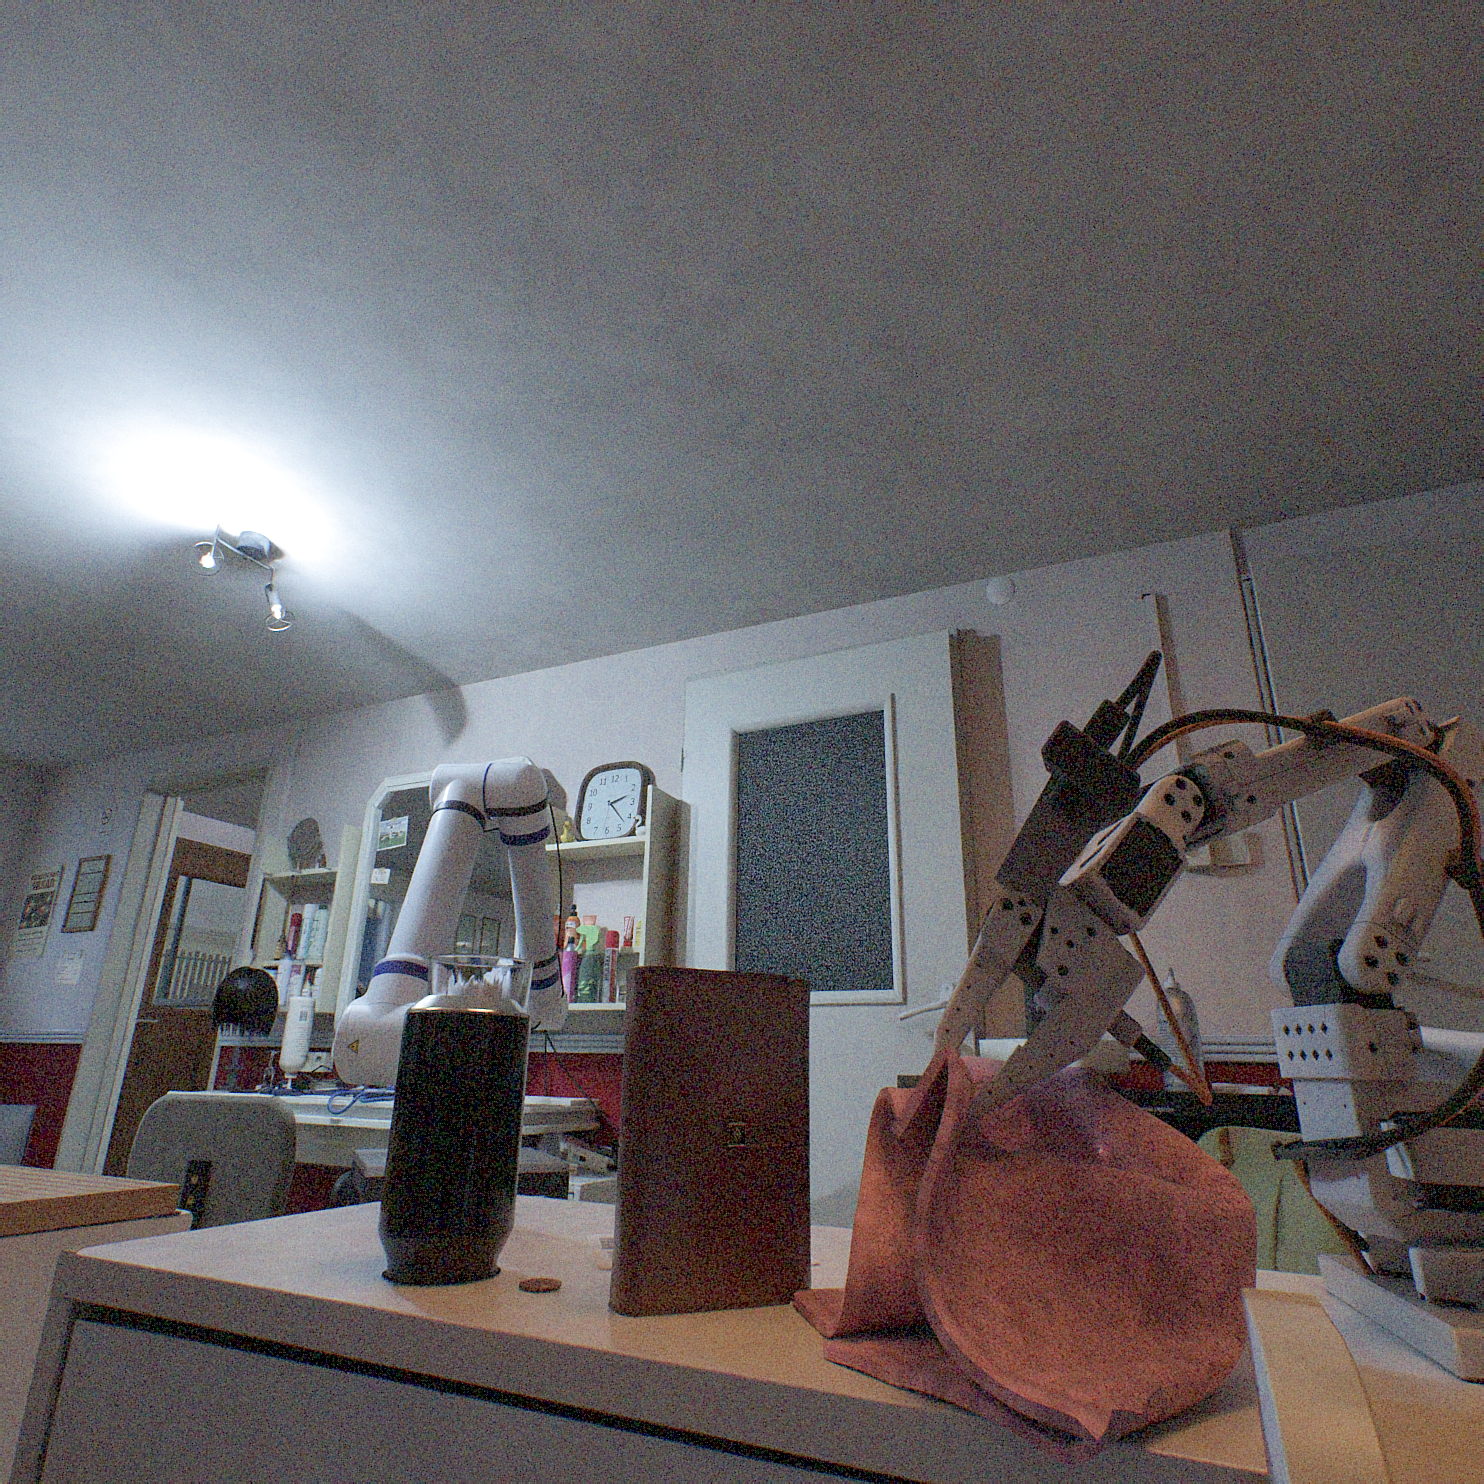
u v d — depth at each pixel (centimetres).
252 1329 39.1
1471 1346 31.0
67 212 162.5
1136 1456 24.6
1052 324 181.4
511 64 136.5
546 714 337.6
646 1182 37.8
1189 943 221.9
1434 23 128.7
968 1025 38.1
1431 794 41.2
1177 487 230.3
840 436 215.2
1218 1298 29.0
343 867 338.8
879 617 287.3
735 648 308.4
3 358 197.0
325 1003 324.3
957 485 231.9
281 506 247.2
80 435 220.8
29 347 193.7
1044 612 263.6
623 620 306.2
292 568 278.3
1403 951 38.0
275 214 161.7
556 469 229.5
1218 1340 28.3
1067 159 148.7
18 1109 304.6
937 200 156.2
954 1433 26.6
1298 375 192.9
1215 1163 31.8
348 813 369.7
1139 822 38.5
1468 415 203.4
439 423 213.8
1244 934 217.3
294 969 334.7
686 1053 39.9
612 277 173.1
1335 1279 42.0
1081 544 256.1
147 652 338.7
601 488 236.6
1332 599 223.0
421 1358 35.1
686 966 274.8
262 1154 200.8
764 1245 38.9
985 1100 36.7
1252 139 144.9
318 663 344.6
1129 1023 37.1
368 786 369.1
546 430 215.4
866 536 255.0
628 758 314.7
